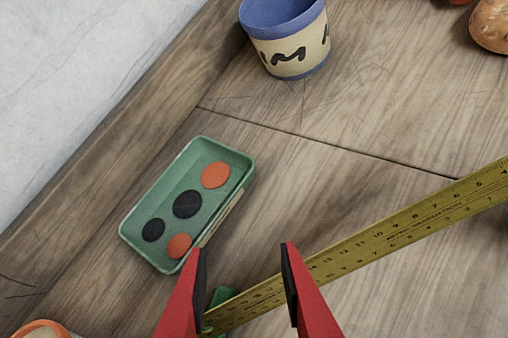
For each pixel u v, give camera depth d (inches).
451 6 15.05
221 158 14.78
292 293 5.14
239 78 17.50
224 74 18.10
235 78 17.61
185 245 12.95
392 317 9.63
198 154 15.37
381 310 9.82
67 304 13.72
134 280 13.23
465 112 12.17
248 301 8.71
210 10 16.54
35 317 13.93
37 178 13.61
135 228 14.29
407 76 13.87
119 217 15.25
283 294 8.78
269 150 14.32
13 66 11.99
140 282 13.09
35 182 13.59
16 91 12.25
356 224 11.37
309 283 5.22
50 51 12.69
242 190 13.26
